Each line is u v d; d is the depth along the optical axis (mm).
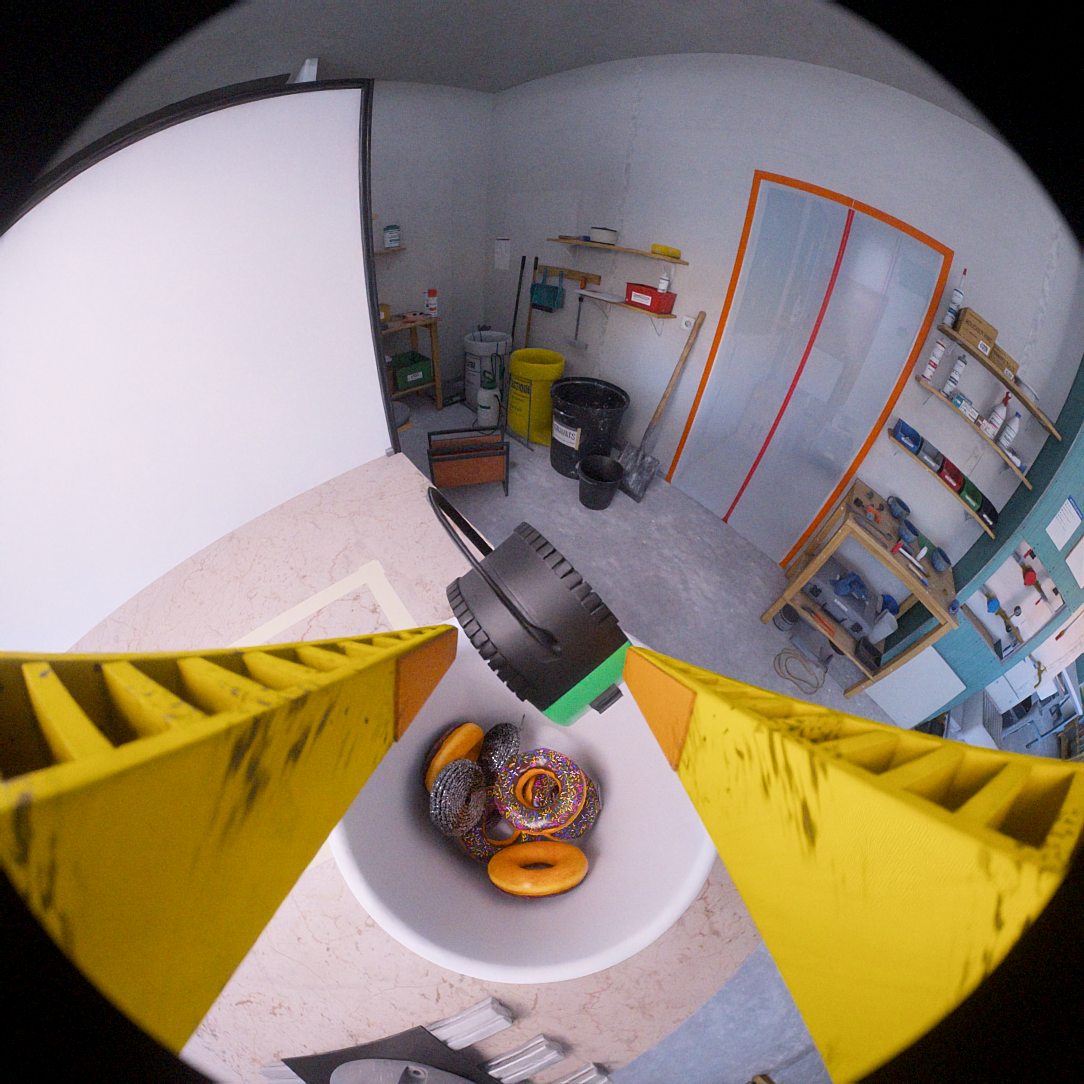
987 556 706
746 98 529
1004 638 716
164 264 243
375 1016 144
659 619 1670
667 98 769
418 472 847
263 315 460
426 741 347
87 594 385
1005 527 610
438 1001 186
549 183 1661
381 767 254
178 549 575
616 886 212
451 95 1140
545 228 1944
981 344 444
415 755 326
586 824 343
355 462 841
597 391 2254
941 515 990
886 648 1311
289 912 234
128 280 202
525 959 126
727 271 1331
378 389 758
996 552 643
